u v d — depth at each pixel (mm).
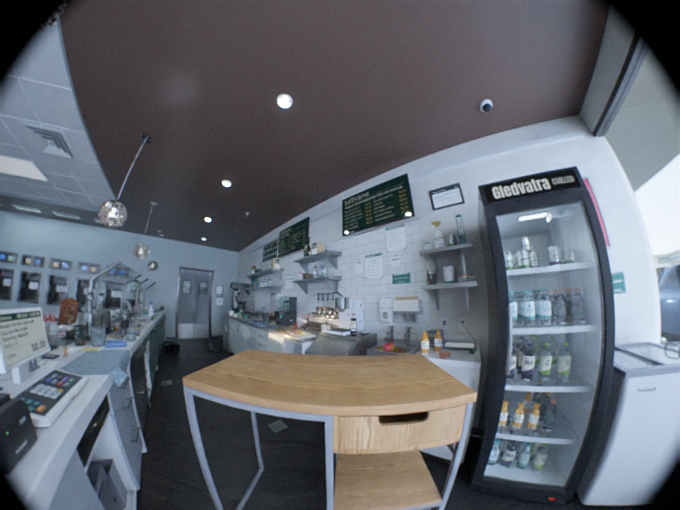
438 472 740
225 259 5124
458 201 1377
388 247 1859
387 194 1856
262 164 1778
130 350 767
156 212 2404
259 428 1278
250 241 4481
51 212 1178
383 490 431
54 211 1205
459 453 372
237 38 499
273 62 712
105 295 2455
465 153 1322
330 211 2516
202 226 3294
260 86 878
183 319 4025
